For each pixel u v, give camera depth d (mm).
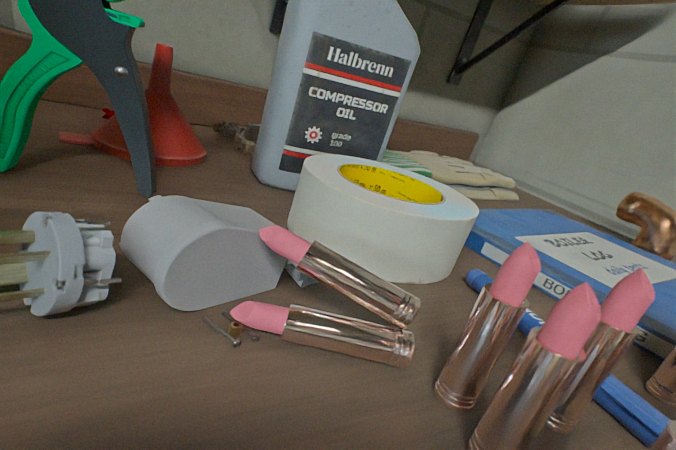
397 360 190
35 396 141
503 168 774
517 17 709
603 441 191
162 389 153
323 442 150
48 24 245
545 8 583
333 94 357
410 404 178
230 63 531
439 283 291
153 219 191
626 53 627
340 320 191
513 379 148
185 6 482
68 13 244
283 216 329
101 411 140
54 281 159
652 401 230
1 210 235
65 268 156
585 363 175
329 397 170
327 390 173
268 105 377
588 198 656
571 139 680
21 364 150
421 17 626
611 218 630
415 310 192
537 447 176
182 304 188
